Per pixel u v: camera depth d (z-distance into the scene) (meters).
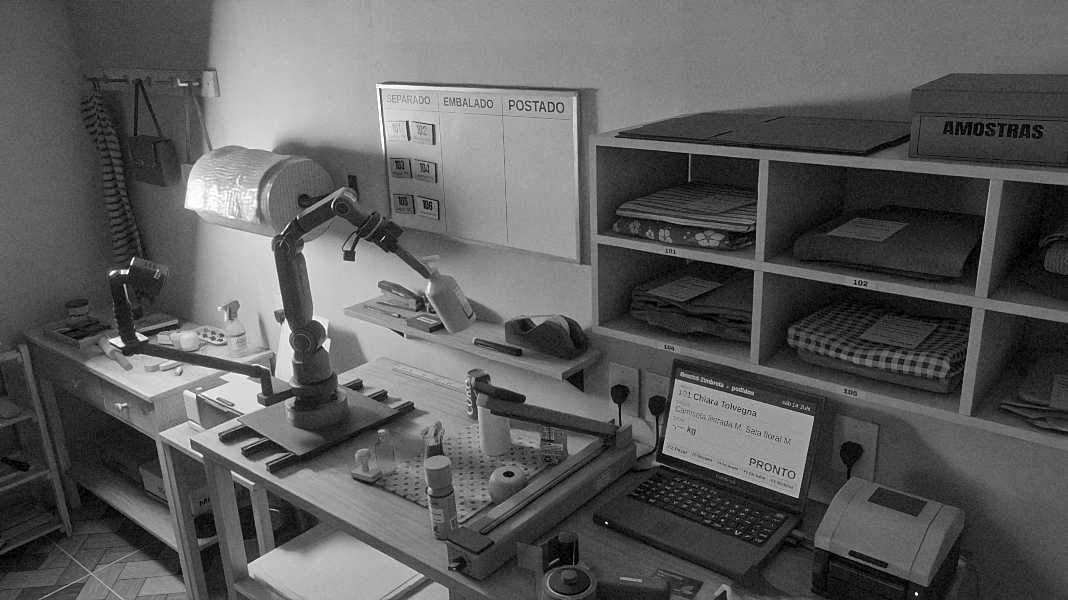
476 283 2.190
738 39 1.566
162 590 2.936
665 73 1.680
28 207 3.214
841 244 1.243
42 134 3.205
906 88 1.406
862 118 1.464
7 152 3.126
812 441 1.624
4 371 3.210
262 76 2.533
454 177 2.118
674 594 1.467
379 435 1.849
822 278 1.255
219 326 3.126
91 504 3.477
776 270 1.298
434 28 2.040
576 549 1.539
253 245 2.824
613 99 1.774
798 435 1.641
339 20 2.248
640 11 1.678
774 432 1.670
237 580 2.207
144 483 3.170
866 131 1.318
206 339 3.008
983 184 1.372
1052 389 1.198
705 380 1.765
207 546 2.888
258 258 2.826
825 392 1.650
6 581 3.018
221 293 3.049
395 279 2.397
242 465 1.946
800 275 1.276
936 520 1.381
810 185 1.393
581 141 1.855
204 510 3.022
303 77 2.410
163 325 3.126
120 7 2.949
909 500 1.437
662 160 1.619
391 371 2.417
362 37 2.209
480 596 1.496
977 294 1.124
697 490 1.734
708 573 1.517
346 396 2.102
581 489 1.709
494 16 1.913
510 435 2.022
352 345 2.619
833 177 1.464
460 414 2.146
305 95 2.427
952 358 1.220
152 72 2.897
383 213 2.351
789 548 1.576
